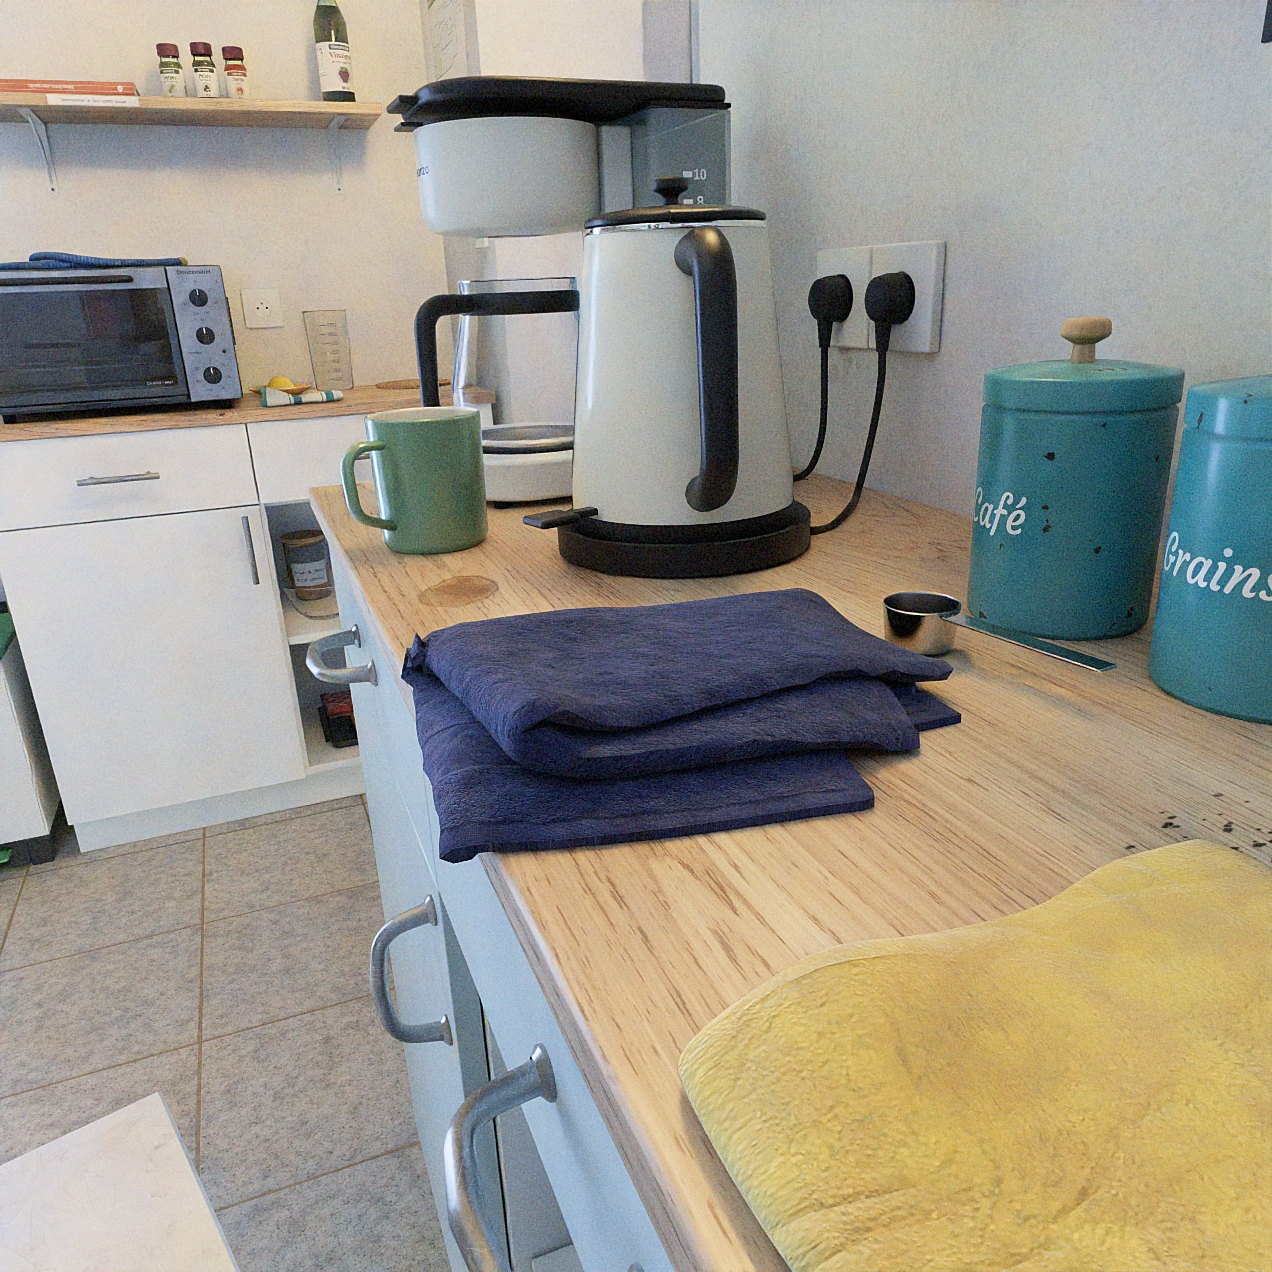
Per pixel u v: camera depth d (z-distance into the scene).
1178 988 0.239
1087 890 0.277
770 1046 0.218
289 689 2.092
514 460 0.843
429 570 0.676
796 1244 0.181
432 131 0.790
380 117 2.185
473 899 0.467
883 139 0.794
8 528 1.808
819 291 0.849
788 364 0.983
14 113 1.858
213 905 1.883
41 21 1.919
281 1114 1.395
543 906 0.303
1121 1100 0.208
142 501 1.877
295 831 2.132
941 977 0.237
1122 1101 0.207
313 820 2.174
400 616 0.582
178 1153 0.383
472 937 0.492
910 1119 0.199
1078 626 0.497
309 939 1.772
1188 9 0.542
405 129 0.810
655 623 0.451
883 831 0.337
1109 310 0.621
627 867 0.322
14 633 2.025
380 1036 1.533
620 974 0.272
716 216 0.583
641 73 1.907
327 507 0.892
